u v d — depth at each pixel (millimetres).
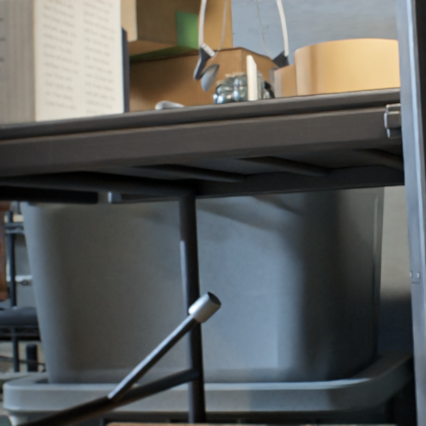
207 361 1449
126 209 1474
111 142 772
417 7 561
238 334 1435
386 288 1773
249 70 848
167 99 1587
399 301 1766
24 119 828
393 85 808
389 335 1767
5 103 834
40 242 1508
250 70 848
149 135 765
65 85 870
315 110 734
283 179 1326
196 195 1356
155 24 1482
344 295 1452
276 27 1848
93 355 1497
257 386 1386
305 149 735
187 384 1321
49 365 1517
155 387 1190
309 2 1834
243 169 1252
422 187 556
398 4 584
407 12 566
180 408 1406
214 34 1588
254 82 871
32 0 831
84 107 899
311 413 1363
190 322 1065
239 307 1433
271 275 1419
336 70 800
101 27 937
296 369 1410
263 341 1426
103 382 1489
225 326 1440
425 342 555
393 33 1792
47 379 1573
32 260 1520
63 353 1505
